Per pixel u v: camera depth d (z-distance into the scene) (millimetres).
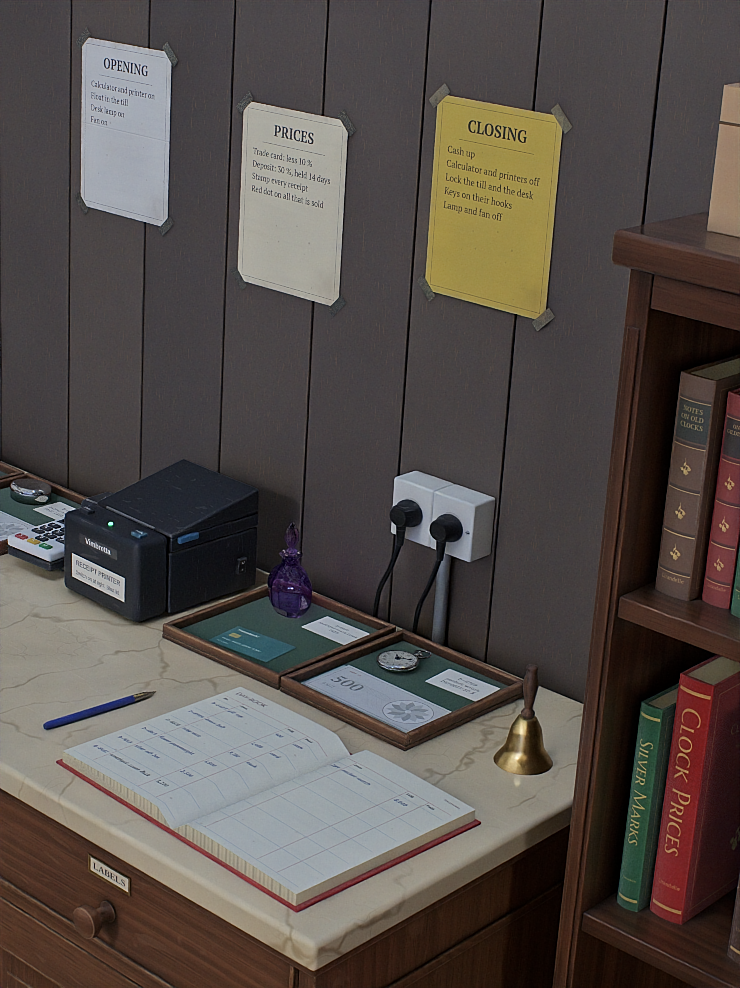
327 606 2273
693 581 1650
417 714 2023
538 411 2085
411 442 2222
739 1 1810
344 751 1939
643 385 1592
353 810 1805
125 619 2228
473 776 1919
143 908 1817
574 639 2122
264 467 2400
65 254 2572
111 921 1851
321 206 2233
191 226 2393
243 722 1962
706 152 1871
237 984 1745
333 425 2302
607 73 1928
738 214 1548
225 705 1999
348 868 1711
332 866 1712
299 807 1803
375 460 2268
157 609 2222
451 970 1838
